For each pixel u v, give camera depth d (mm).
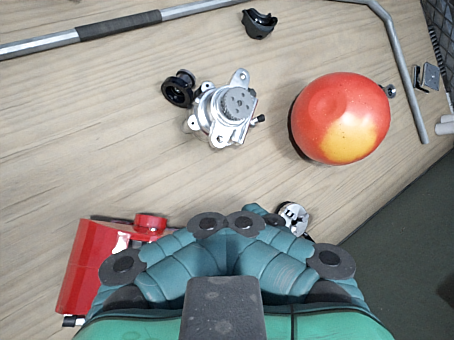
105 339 60
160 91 396
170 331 60
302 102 414
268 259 86
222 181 435
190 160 413
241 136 364
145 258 90
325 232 526
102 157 361
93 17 360
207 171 424
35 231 327
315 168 519
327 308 65
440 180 602
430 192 574
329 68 541
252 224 104
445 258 396
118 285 81
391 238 488
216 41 436
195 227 103
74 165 346
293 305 71
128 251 94
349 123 368
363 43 585
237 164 447
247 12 444
